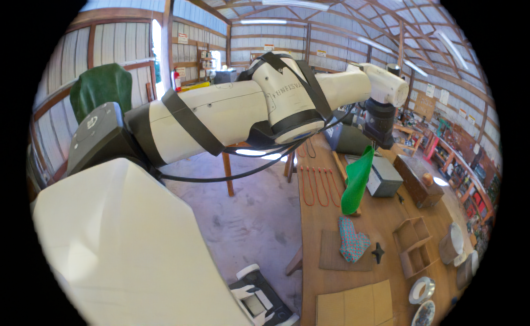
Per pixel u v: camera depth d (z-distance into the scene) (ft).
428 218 1.571
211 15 8.748
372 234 1.622
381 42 10.534
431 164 8.533
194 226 0.269
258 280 2.762
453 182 5.515
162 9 3.689
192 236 0.239
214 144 0.561
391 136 1.075
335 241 1.604
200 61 9.683
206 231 4.440
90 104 1.745
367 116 1.048
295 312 2.438
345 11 9.343
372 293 0.915
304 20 11.201
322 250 1.520
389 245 1.410
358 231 1.701
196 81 10.250
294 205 5.547
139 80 5.040
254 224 4.823
